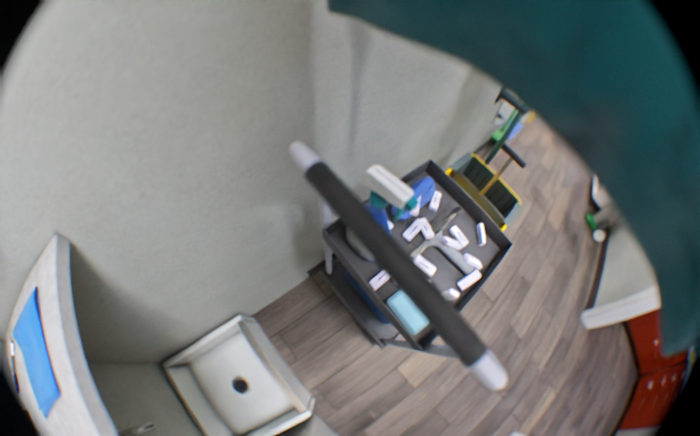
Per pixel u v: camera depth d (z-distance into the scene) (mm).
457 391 829
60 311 92
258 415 717
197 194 304
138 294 338
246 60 204
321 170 238
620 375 629
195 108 208
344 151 481
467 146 1172
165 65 144
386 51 316
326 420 763
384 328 864
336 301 1028
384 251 203
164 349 604
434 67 423
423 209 615
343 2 135
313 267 997
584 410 598
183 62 156
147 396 437
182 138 223
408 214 563
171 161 233
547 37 56
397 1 98
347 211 220
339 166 515
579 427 530
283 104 291
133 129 165
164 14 101
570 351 860
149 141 191
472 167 979
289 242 649
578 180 1581
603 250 1161
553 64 62
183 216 312
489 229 572
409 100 475
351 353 920
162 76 151
